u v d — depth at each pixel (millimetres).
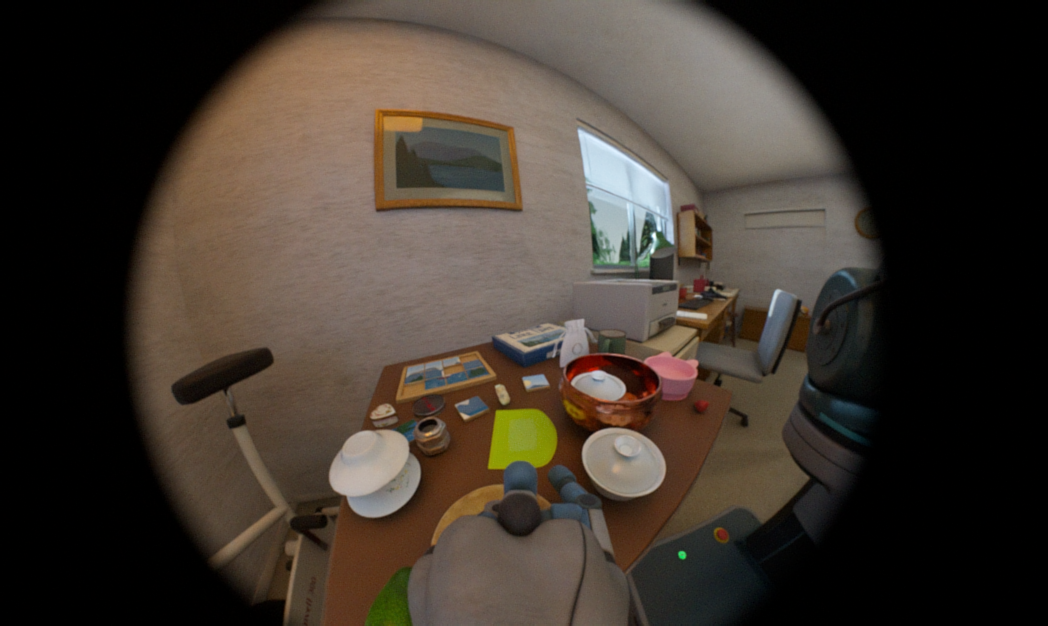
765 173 1049
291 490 516
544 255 899
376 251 584
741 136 754
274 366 467
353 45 264
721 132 821
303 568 176
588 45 471
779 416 632
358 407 649
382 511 148
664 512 134
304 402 539
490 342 803
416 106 485
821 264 863
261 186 324
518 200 764
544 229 869
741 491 414
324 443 592
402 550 124
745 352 774
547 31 416
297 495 529
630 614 170
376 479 148
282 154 327
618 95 803
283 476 497
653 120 969
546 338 639
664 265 1135
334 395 597
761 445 547
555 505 110
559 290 984
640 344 585
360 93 374
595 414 232
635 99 803
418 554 123
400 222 597
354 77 335
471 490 205
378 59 339
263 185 327
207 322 304
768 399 794
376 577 92
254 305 402
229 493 237
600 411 228
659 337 619
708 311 801
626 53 469
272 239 395
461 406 379
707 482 531
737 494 413
